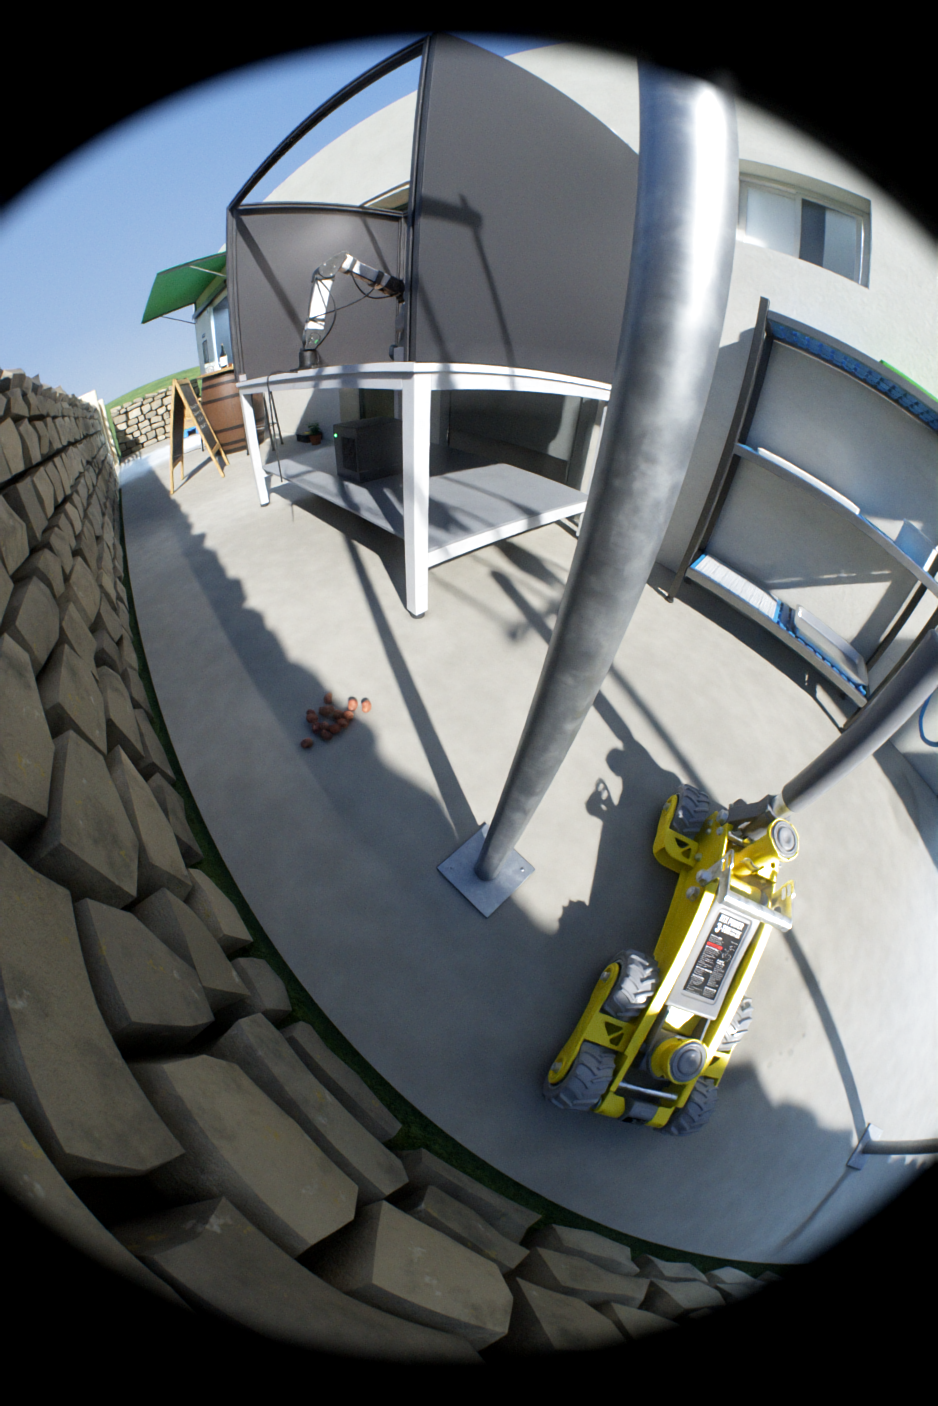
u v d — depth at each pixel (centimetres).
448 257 42.8
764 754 90.0
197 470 265.5
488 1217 18.8
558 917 64.5
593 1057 38.9
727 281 6.3
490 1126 37.4
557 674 26.1
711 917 48.3
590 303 69.0
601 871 70.5
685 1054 32.7
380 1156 22.6
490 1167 32.8
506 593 130.7
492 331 63.1
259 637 111.5
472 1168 32.7
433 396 193.3
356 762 85.2
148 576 139.5
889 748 91.5
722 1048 36.9
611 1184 25.3
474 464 164.0
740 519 117.0
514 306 60.1
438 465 160.3
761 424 87.1
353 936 60.7
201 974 33.5
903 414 37.1
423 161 19.9
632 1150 30.4
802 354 55.7
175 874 47.3
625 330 10.6
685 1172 23.1
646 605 133.1
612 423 14.0
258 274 89.0
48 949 13.4
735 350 74.7
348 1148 21.5
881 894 55.4
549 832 76.2
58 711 37.6
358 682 100.8
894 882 56.3
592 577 19.8
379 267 119.0
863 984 40.1
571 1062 39.6
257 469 166.7
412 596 112.5
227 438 279.5
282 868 67.9
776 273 38.0
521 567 143.3
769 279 42.1
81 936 19.5
